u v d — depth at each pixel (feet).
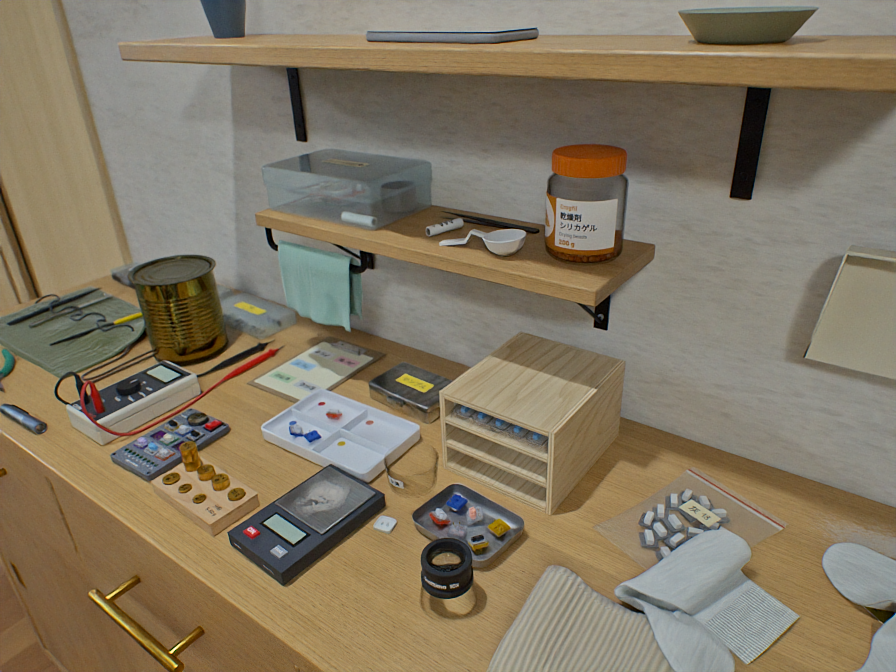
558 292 1.869
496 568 1.810
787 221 1.852
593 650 1.502
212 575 1.821
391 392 2.494
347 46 1.878
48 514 2.664
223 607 1.788
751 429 2.163
